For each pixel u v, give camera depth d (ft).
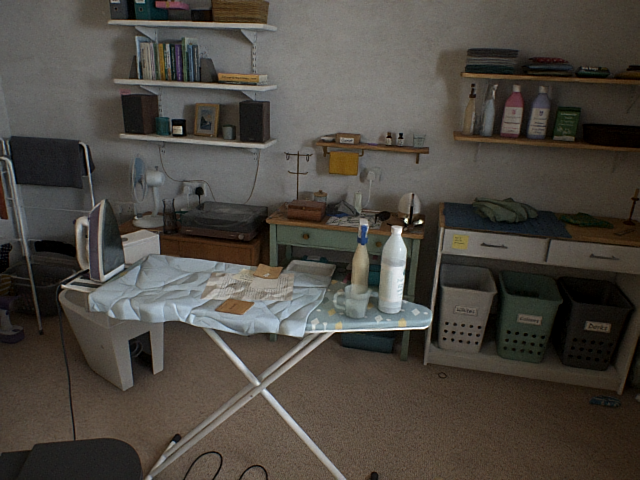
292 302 5.259
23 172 10.772
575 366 8.908
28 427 7.429
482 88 8.814
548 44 8.372
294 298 5.353
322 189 10.066
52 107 10.741
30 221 11.878
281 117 9.752
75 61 10.275
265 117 9.208
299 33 9.158
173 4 8.818
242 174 10.326
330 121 9.575
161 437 7.335
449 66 8.808
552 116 8.725
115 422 7.597
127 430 7.445
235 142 9.236
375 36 8.901
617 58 8.229
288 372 8.968
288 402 8.187
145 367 8.952
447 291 8.864
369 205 9.969
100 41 10.018
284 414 5.961
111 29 9.887
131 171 9.801
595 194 9.002
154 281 5.632
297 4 8.999
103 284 5.518
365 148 9.229
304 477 6.732
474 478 6.824
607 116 8.544
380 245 8.681
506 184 9.273
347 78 9.244
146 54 9.355
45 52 10.350
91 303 5.215
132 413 7.800
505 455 7.248
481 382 8.898
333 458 7.072
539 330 8.729
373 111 9.343
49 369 8.792
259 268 5.972
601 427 7.893
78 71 10.335
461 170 9.362
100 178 11.077
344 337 9.718
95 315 7.927
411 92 9.088
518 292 9.657
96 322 7.952
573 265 8.141
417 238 8.524
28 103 10.832
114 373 8.262
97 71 10.246
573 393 8.694
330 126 9.608
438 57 8.797
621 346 8.773
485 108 8.532
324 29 9.044
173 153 10.498
